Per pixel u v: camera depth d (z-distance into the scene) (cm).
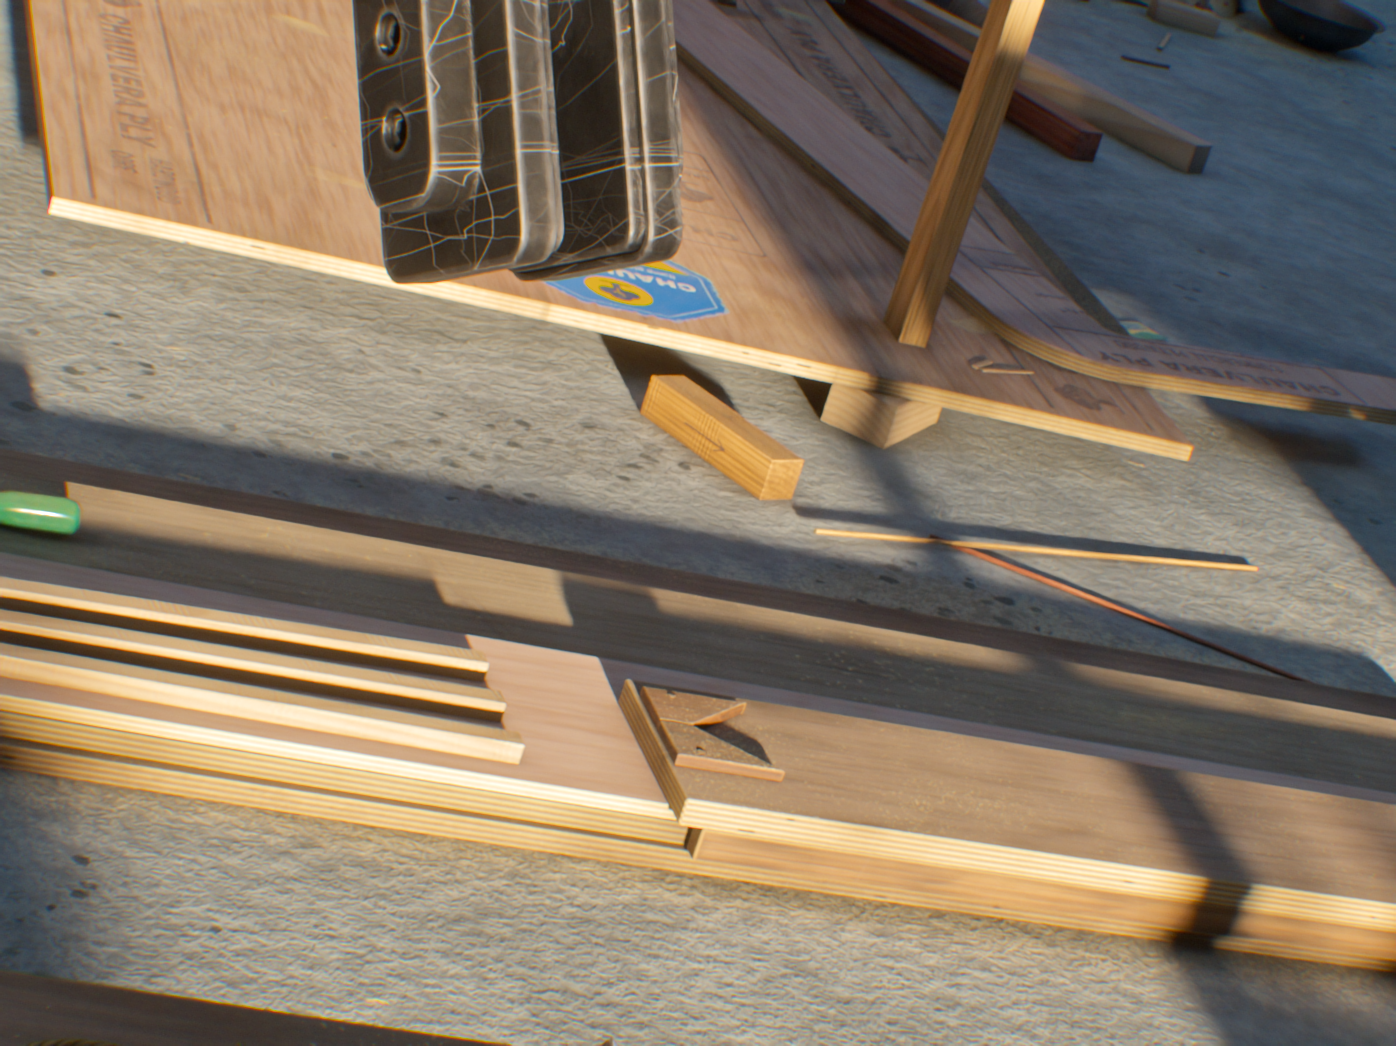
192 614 270.5
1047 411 380.1
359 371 348.0
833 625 315.3
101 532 286.0
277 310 356.8
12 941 231.7
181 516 293.8
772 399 377.6
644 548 328.5
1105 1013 270.5
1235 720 323.6
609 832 269.0
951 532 357.1
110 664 258.4
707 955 259.9
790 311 384.7
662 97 45.6
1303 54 645.2
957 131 381.3
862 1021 257.8
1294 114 593.7
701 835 267.8
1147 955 281.9
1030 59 546.7
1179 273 475.5
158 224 350.5
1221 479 399.5
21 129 384.8
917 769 283.6
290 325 353.9
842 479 361.5
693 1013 251.3
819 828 270.0
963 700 308.6
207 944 239.4
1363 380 422.9
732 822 267.8
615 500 337.3
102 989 83.9
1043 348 396.7
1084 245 473.6
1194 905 282.1
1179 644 347.7
